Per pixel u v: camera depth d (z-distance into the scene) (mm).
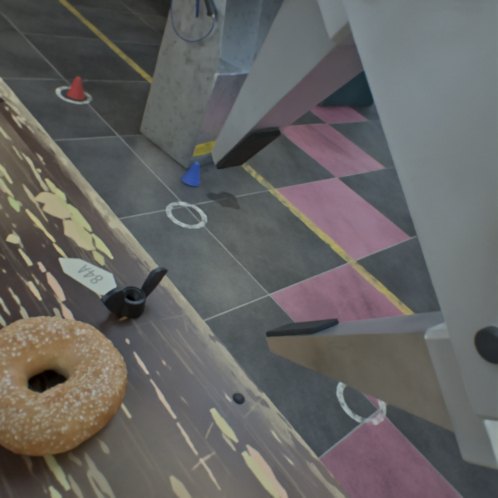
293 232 2067
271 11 2193
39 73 2353
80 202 458
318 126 3100
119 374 306
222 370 368
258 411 352
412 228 2478
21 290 360
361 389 142
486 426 101
